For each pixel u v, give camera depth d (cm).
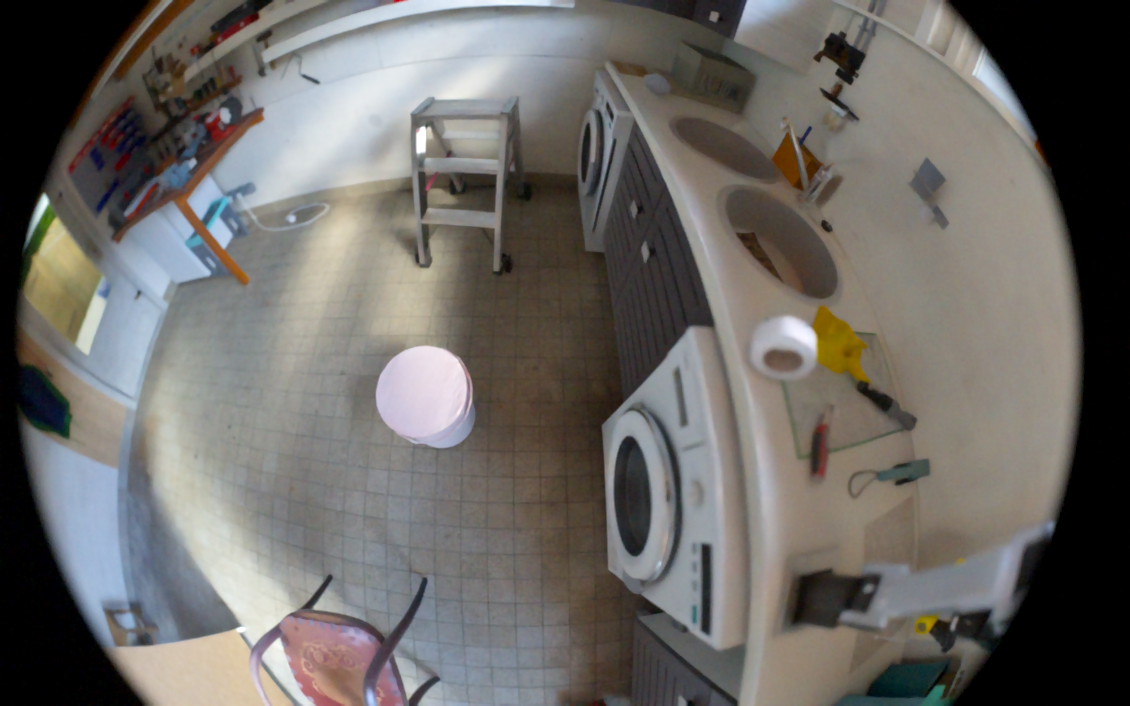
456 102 111.5
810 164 69.9
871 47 28.0
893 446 44.0
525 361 144.8
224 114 78.5
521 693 83.2
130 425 94.2
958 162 20.1
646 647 73.6
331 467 117.0
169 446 101.7
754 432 44.4
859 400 48.1
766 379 48.4
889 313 54.6
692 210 65.1
